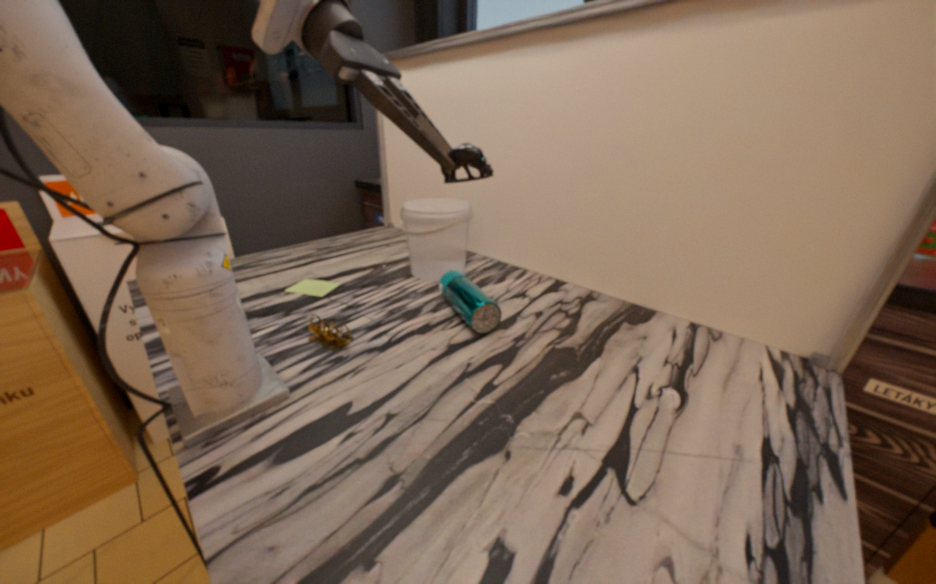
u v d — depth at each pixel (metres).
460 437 0.437
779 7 0.505
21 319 0.846
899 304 0.608
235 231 1.520
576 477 0.388
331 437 0.436
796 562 0.313
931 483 0.676
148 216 0.333
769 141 0.553
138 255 0.395
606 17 0.662
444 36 1.772
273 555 0.314
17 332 0.848
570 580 0.299
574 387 0.525
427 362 0.579
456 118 0.997
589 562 0.311
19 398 0.883
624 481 0.384
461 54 0.921
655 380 0.542
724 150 0.596
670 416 0.473
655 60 0.627
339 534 0.331
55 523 1.012
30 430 0.916
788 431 0.451
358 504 0.358
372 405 0.487
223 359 0.433
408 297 0.804
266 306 0.757
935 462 0.664
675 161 0.651
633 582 0.298
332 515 0.347
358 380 0.535
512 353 0.604
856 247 0.520
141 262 0.387
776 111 0.538
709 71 0.579
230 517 0.345
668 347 0.626
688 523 0.343
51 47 0.275
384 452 0.416
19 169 1.050
